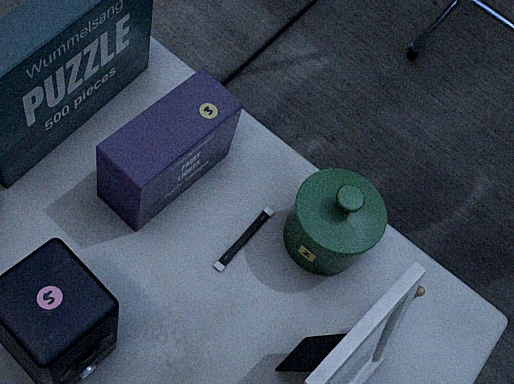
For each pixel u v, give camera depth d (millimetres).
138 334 763
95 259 793
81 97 818
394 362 810
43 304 598
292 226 803
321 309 821
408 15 2127
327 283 839
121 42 815
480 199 1861
